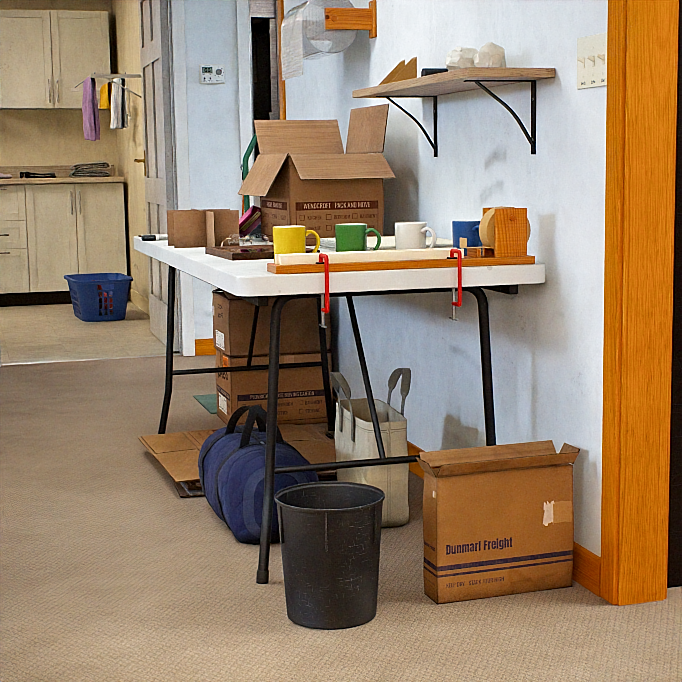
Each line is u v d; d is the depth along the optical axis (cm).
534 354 320.2
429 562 289.9
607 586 286.7
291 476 331.2
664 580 287.6
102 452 446.0
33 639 269.9
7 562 323.0
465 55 318.5
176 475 386.5
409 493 384.2
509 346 334.8
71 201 915.8
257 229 435.3
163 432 457.1
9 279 915.4
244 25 655.3
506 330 336.1
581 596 291.2
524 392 327.3
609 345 279.7
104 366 638.6
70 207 920.4
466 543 287.4
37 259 919.2
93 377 605.6
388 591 296.6
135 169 885.0
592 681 243.7
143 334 757.7
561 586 296.8
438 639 266.3
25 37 923.1
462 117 357.3
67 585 304.5
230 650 262.1
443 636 268.0
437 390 388.4
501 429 342.9
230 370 458.2
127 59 893.9
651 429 281.0
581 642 263.4
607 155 275.9
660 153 273.0
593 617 277.7
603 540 287.4
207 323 671.2
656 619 275.9
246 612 284.2
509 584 292.2
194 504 375.6
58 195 917.7
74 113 969.2
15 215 910.2
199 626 276.0
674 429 291.0
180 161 654.9
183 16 646.0
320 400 488.6
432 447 395.4
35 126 962.3
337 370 493.4
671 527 294.1
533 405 322.4
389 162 420.1
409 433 415.7
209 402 533.5
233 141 662.8
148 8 699.0
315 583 271.1
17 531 350.5
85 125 791.5
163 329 708.7
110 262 934.4
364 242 315.3
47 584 305.5
